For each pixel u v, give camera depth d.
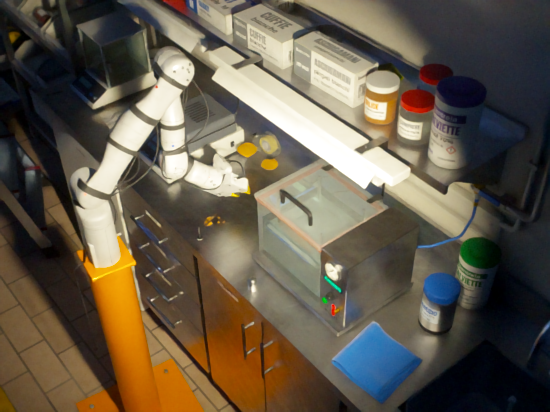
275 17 2.159
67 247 3.626
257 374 2.441
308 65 2.022
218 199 2.521
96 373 3.072
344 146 1.799
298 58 2.042
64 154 3.133
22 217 3.393
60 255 3.586
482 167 1.919
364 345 2.032
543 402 1.978
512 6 1.719
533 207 1.944
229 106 2.938
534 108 1.798
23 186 3.976
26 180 3.779
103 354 3.144
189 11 2.374
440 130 1.704
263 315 2.140
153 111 1.989
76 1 3.556
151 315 3.301
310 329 2.100
